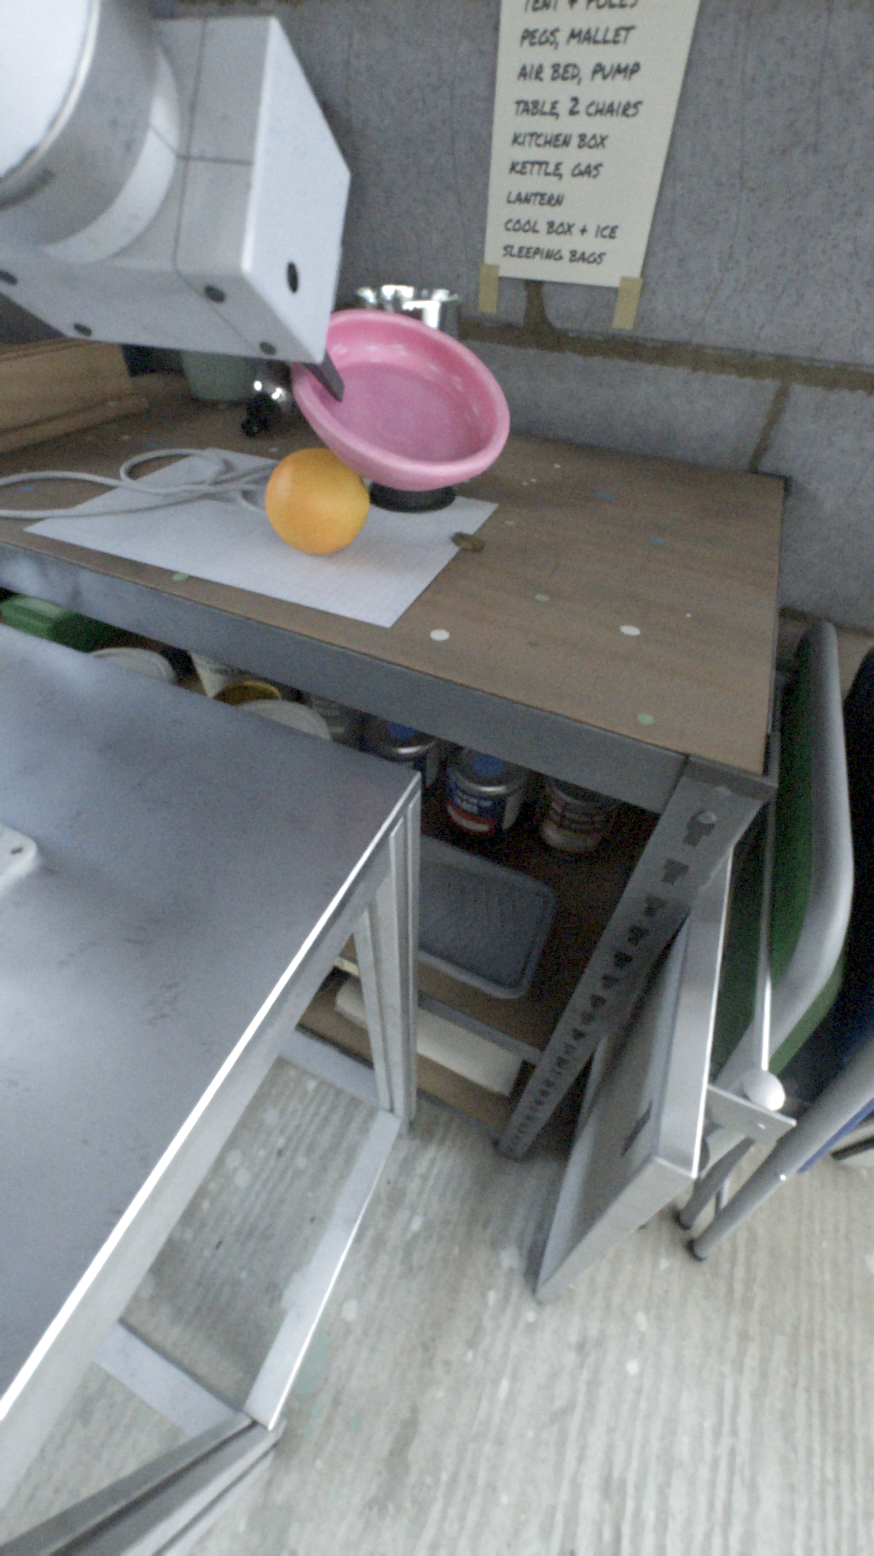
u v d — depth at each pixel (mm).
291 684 366
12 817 311
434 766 760
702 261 487
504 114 478
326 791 333
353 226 577
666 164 460
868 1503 674
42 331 818
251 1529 645
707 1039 280
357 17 480
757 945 458
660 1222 852
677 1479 681
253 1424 626
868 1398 733
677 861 317
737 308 496
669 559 420
